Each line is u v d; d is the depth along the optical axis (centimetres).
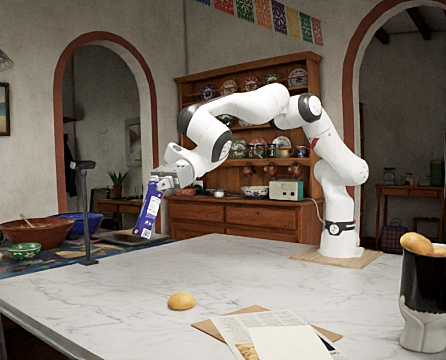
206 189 384.9
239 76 350.0
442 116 435.1
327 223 149.7
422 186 428.3
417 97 457.2
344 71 280.3
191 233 360.9
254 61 311.8
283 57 292.8
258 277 130.7
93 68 511.8
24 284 131.5
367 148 522.2
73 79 548.8
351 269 132.8
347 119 284.9
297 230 285.3
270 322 91.4
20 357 240.6
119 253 191.6
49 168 300.0
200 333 88.7
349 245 145.4
